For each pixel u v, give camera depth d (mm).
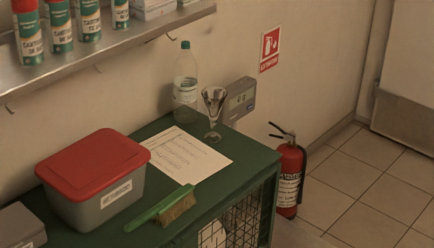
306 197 3052
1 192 1682
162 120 2115
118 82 1897
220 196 1766
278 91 2777
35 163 1747
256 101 2650
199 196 1763
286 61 2722
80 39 1488
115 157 1647
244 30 2347
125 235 1611
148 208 1710
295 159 2685
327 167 3277
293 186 2765
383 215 2936
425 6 2981
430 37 3036
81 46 1473
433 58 3075
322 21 2851
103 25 1588
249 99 2402
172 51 2049
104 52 1465
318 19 2809
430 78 3139
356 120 3705
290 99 2909
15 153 1669
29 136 1687
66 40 1416
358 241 2774
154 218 1664
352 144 3475
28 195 1739
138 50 1911
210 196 1764
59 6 1359
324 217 2920
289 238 2678
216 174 1856
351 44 3239
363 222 2891
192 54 2145
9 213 1566
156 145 1981
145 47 1931
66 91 1734
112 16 1542
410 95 3275
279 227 2740
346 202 3021
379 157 3368
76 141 1851
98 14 1464
